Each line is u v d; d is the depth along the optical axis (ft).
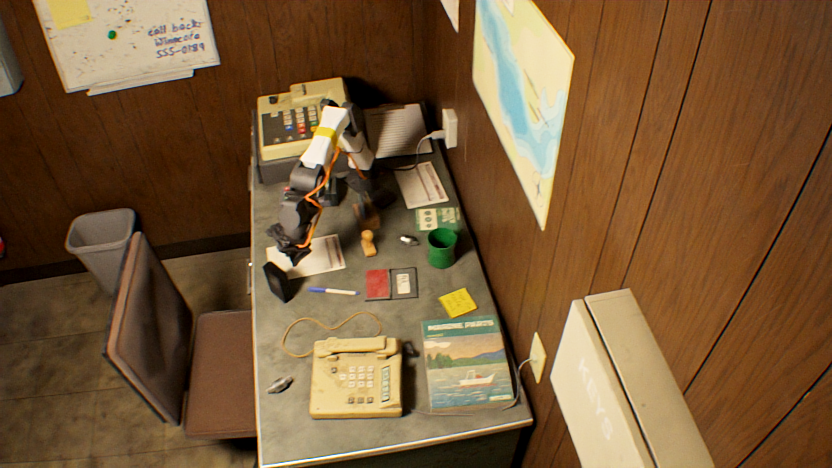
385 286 5.673
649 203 2.567
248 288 6.000
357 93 7.793
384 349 4.997
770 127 1.701
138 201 8.302
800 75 1.520
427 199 6.496
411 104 7.678
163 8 6.366
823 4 1.354
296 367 5.136
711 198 2.092
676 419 2.404
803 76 1.508
